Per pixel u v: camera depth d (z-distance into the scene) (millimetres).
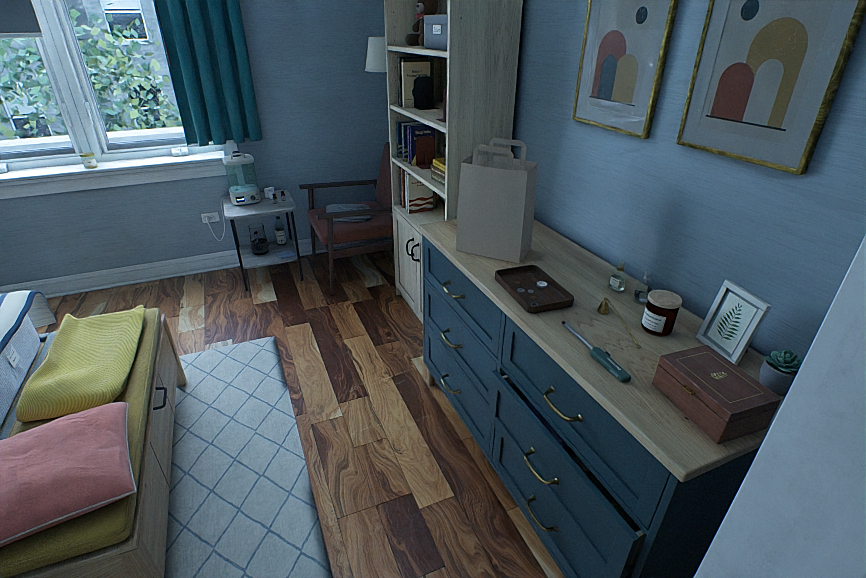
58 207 2959
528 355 1399
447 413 2230
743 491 526
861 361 395
